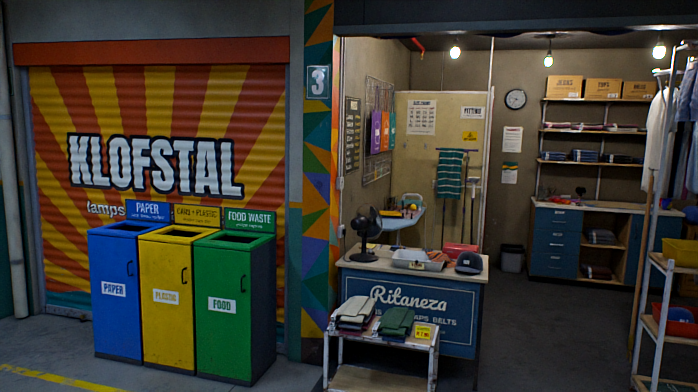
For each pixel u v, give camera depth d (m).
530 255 5.473
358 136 3.835
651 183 3.053
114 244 3.337
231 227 3.495
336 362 3.492
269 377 3.328
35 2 3.732
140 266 3.301
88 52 3.667
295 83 3.225
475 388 3.222
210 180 3.619
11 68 3.893
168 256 3.222
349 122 3.564
